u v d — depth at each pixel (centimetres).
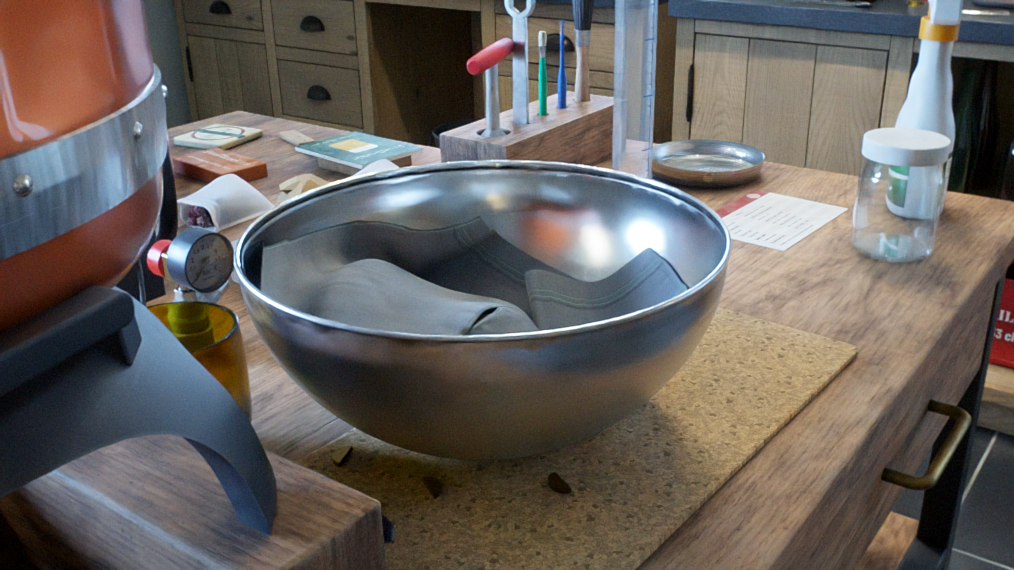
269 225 61.8
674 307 48.8
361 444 59.7
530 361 46.0
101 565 45.4
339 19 294.4
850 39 204.7
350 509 42.0
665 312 48.4
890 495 77.2
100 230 31.2
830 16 203.0
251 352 72.0
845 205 98.6
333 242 66.7
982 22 186.7
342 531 40.9
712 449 58.5
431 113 323.0
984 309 94.1
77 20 29.5
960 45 192.7
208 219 113.5
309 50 306.3
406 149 132.9
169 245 70.1
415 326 54.4
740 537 51.6
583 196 69.8
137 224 33.7
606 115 112.2
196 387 39.9
